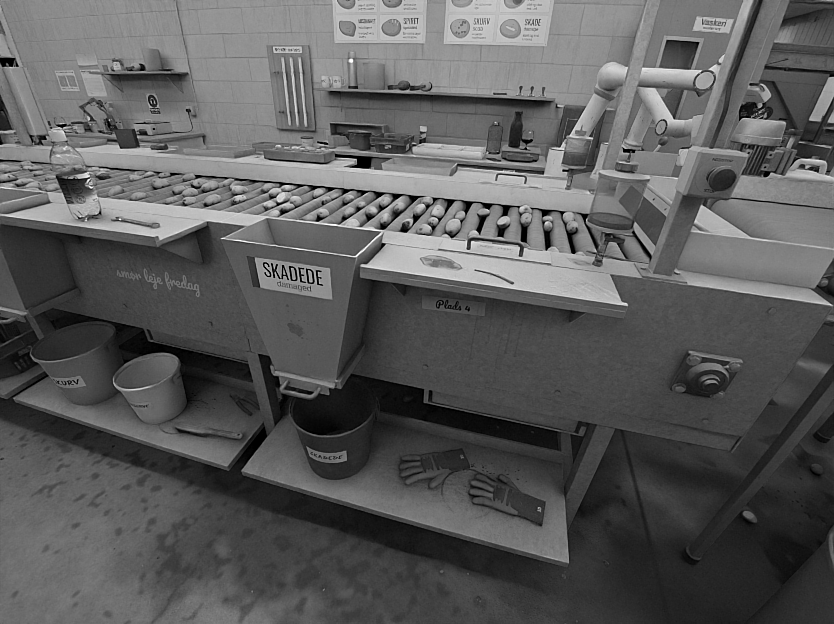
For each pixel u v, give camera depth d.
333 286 0.792
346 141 3.373
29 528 1.266
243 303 1.120
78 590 1.117
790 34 7.433
